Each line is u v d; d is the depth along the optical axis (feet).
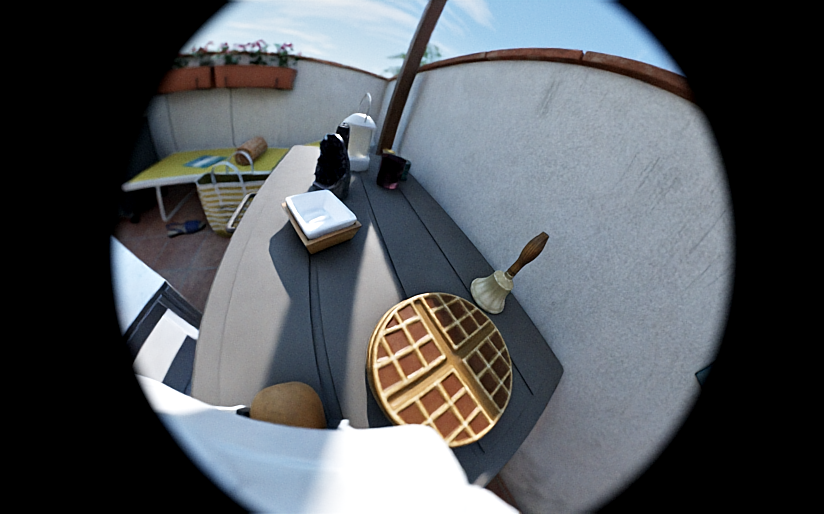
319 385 0.379
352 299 0.655
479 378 0.467
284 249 0.672
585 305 0.741
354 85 3.110
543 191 0.952
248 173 1.863
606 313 0.625
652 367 0.329
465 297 0.906
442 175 1.868
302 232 0.653
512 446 0.372
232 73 1.213
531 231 1.061
